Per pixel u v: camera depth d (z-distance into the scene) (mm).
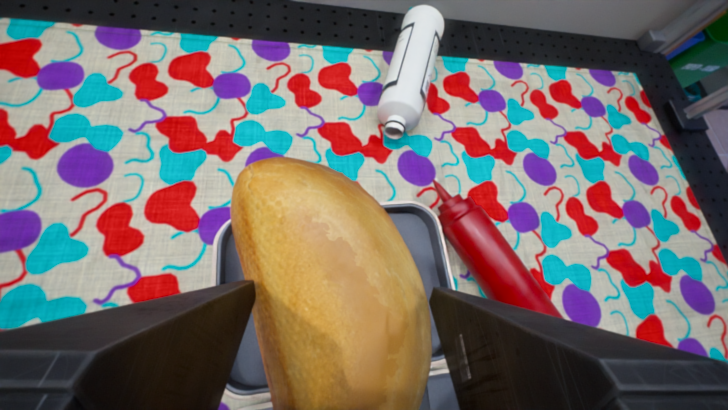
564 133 482
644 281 413
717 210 486
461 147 435
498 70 504
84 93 361
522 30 553
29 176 319
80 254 303
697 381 50
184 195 341
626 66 572
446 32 514
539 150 460
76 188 323
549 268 394
